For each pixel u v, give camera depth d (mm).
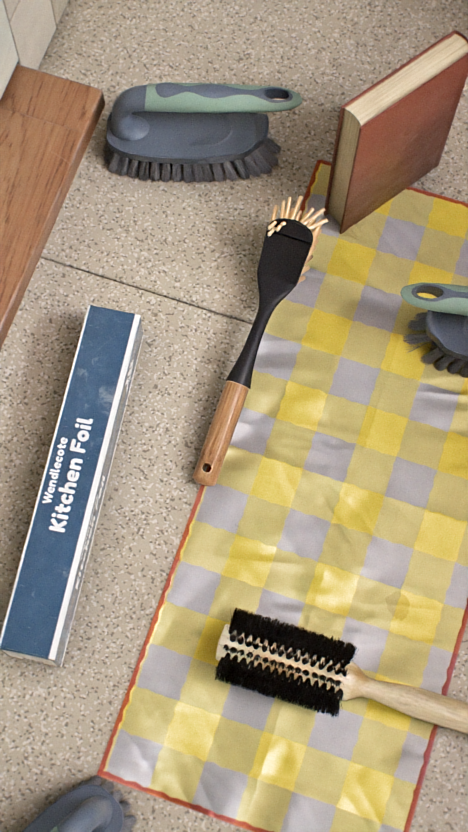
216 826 1008
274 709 1037
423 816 1010
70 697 1041
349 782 1018
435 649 1052
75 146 1122
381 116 1001
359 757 1024
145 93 1104
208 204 1186
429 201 1186
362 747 1027
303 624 1058
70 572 1026
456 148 1205
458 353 1092
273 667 1004
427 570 1073
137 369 1133
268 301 1116
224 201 1187
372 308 1151
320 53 1239
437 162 1186
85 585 1071
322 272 1163
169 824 1009
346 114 1012
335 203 1150
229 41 1244
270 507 1091
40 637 1009
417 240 1173
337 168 1095
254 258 1168
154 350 1139
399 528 1085
